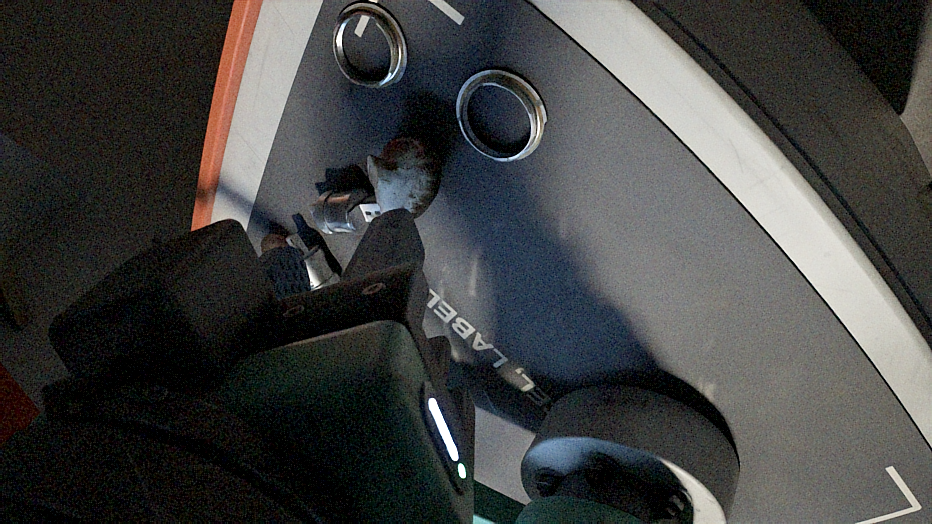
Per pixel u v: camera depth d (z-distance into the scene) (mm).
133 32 749
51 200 539
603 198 262
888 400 233
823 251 216
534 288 322
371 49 279
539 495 369
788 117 241
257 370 71
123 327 65
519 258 315
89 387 60
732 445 311
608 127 239
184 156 695
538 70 239
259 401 65
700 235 245
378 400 62
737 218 230
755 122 206
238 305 80
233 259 82
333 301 87
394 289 83
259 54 325
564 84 237
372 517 71
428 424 69
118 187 627
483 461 476
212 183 426
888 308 211
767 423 287
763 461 305
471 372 405
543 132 258
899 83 702
